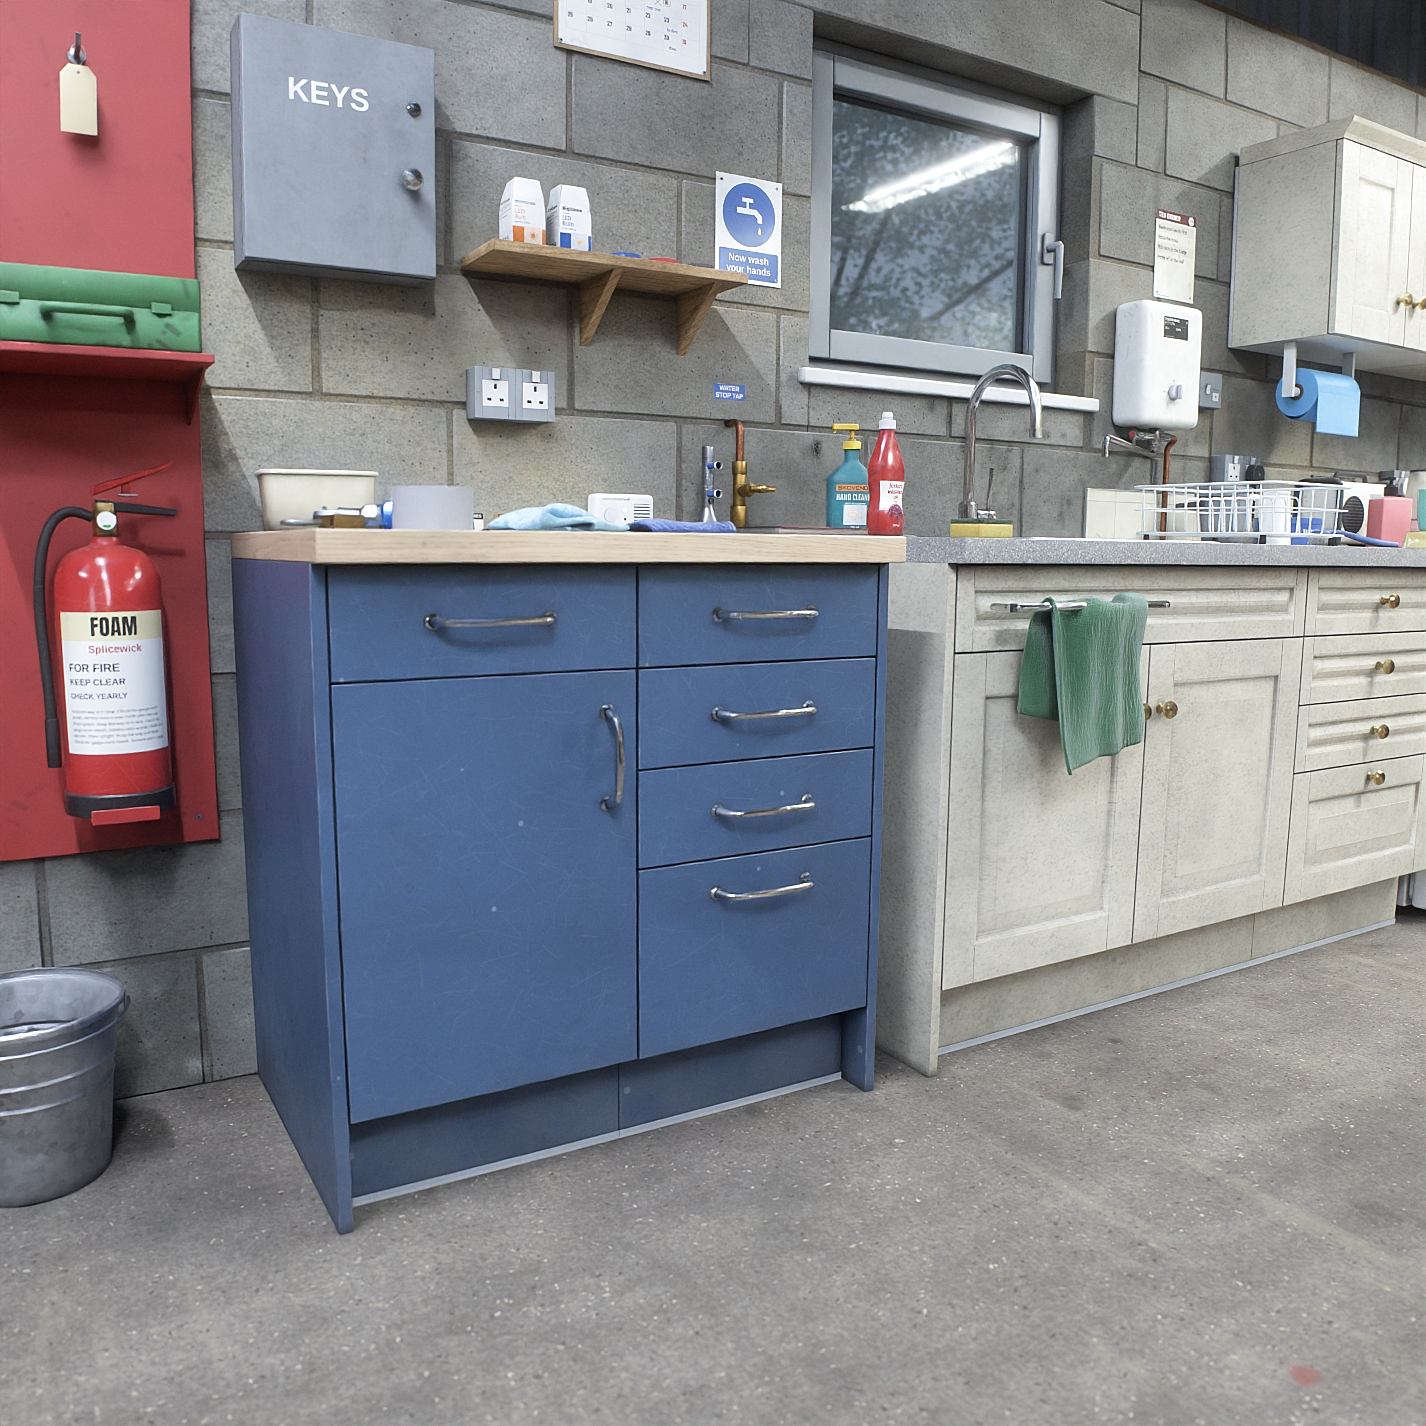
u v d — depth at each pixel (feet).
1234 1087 6.552
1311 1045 7.108
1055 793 6.933
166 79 5.728
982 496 8.842
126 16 5.598
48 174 5.526
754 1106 6.339
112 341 5.127
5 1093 5.060
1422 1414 3.966
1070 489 9.299
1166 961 8.001
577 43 6.812
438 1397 4.089
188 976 6.381
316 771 4.787
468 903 5.189
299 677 4.944
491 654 5.102
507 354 6.862
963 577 6.358
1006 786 6.721
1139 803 7.324
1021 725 6.721
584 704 5.355
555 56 6.775
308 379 6.321
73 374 5.643
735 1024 6.003
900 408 8.356
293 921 5.409
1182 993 7.976
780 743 5.928
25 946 5.947
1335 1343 4.363
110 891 6.128
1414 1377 4.157
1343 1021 7.472
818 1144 5.932
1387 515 9.728
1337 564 7.878
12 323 4.920
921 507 8.558
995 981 7.173
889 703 6.782
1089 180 9.065
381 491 6.597
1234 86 9.739
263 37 5.710
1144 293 9.466
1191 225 9.645
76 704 5.464
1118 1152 5.843
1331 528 9.961
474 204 6.653
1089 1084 6.605
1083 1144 5.926
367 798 4.904
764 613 5.614
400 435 6.611
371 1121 5.305
